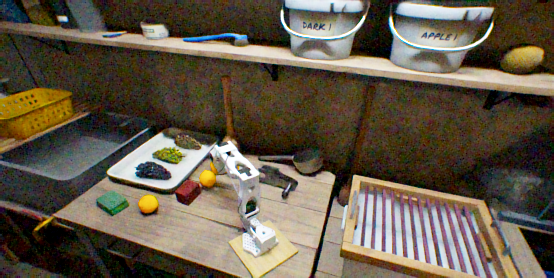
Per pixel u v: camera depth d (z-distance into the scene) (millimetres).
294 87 1090
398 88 968
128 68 1299
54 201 1118
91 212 926
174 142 1256
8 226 1479
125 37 994
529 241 1033
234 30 1038
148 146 1242
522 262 824
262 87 1134
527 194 1032
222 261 782
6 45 1473
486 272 748
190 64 1180
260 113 1207
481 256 789
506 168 1002
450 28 639
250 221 803
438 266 737
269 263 769
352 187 1008
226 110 1114
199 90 1241
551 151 925
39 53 1429
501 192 1059
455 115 957
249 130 1277
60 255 1529
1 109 1210
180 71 1216
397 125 1043
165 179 1077
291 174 1131
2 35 1440
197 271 867
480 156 1008
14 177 1098
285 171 1147
